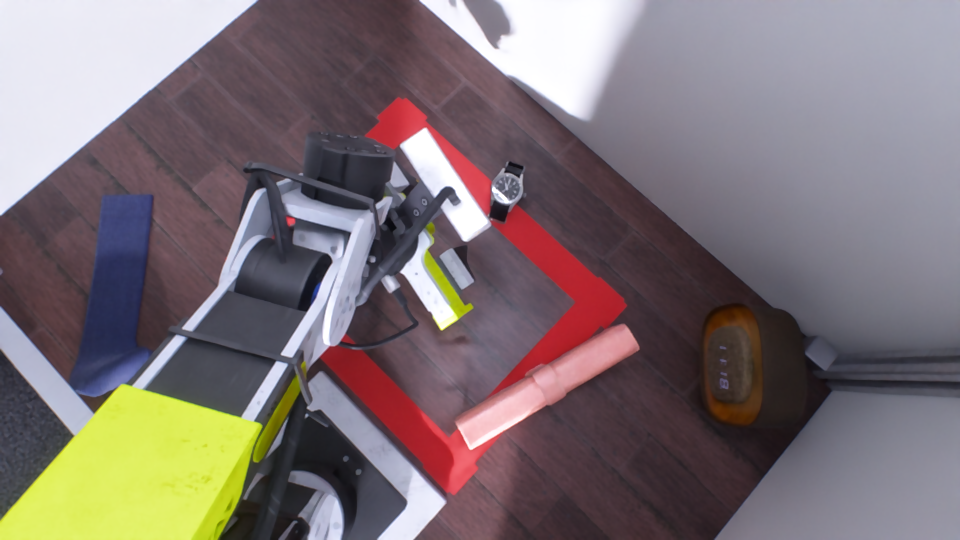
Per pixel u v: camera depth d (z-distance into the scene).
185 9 0.653
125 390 0.254
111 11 0.585
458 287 0.502
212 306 0.303
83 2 0.556
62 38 0.566
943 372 0.457
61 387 0.624
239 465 0.239
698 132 0.507
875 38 0.322
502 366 0.631
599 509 0.600
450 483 0.604
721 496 0.604
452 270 0.504
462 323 0.641
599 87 0.571
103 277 0.644
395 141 0.686
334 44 0.714
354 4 0.726
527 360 0.632
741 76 0.418
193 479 0.229
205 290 0.646
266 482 0.454
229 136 0.686
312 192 0.371
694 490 0.605
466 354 0.633
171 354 0.275
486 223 0.417
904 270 0.445
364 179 0.368
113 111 0.679
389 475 0.592
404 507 0.572
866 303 0.513
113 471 0.226
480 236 0.663
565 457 0.611
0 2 0.499
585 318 0.643
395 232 0.437
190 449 0.239
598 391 0.626
